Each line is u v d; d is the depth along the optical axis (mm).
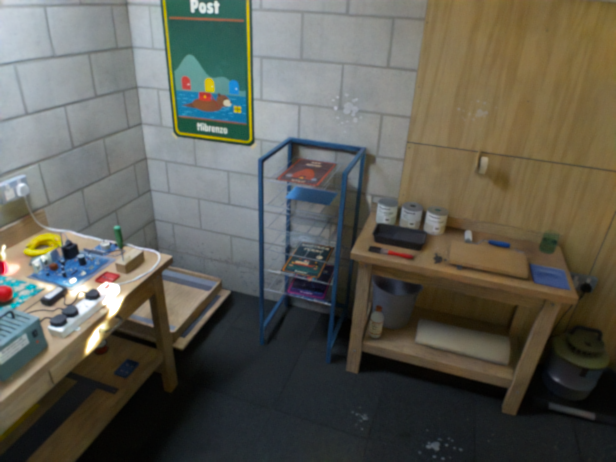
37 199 2118
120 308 1775
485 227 2316
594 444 2122
